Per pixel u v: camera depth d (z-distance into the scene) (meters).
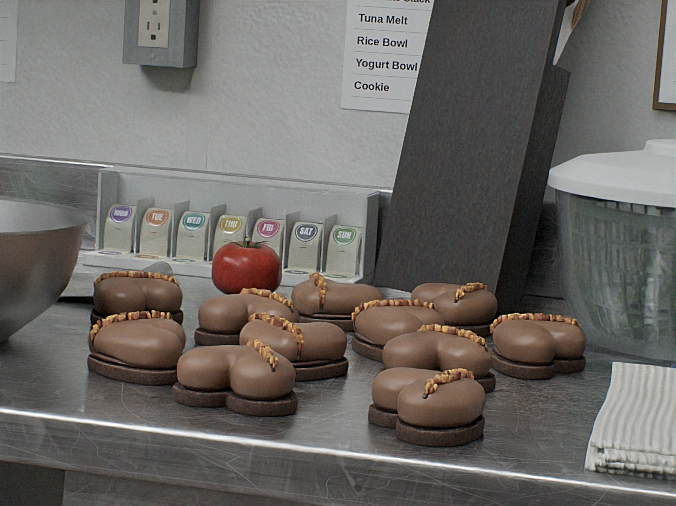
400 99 1.884
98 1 1.960
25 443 1.219
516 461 1.161
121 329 1.333
